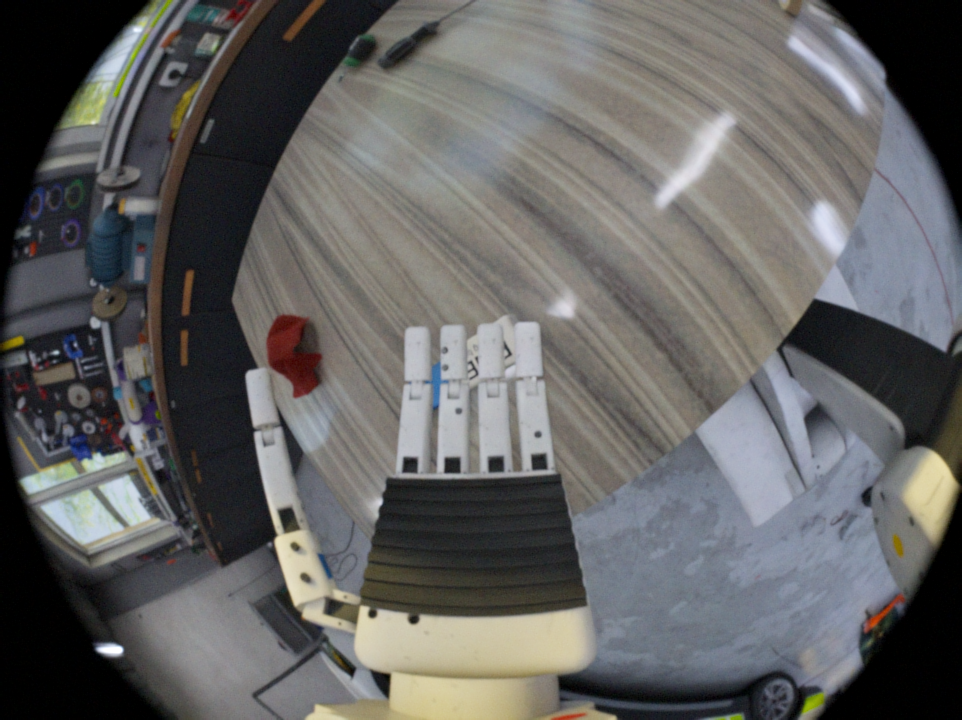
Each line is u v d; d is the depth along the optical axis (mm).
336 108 313
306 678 1844
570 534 91
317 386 388
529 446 138
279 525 92
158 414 626
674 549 878
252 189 485
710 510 809
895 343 90
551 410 250
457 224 261
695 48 127
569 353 237
